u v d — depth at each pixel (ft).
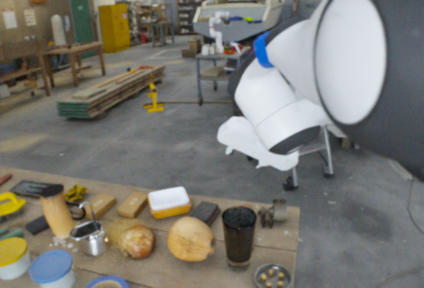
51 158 10.704
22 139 12.548
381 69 0.408
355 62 0.440
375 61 0.412
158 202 3.238
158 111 14.843
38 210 3.282
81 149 11.287
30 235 2.894
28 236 2.880
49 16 27.863
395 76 0.390
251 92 1.724
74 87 20.882
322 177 8.739
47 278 2.153
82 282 2.364
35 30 26.464
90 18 33.821
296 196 7.971
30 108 16.876
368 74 0.426
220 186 8.608
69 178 3.914
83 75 24.603
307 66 1.006
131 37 42.932
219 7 27.451
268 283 2.229
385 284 5.190
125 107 15.746
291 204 7.670
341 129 0.544
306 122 1.689
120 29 36.957
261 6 26.401
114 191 3.598
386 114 0.422
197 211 3.008
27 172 4.107
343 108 0.502
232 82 1.781
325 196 7.881
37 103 17.758
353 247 6.134
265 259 2.535
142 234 2.619
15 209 3.126
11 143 12.209
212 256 2.603
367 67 0.424
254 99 1.724
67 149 11.351
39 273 2.197
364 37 0.420
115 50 36.689
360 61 0.432
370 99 0.440
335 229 6.696
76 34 31.960
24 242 2.509
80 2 31.839
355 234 6.486
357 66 0.439
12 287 2.300
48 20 27.815
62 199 2.775
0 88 16.278
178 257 2.464
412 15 0.366
